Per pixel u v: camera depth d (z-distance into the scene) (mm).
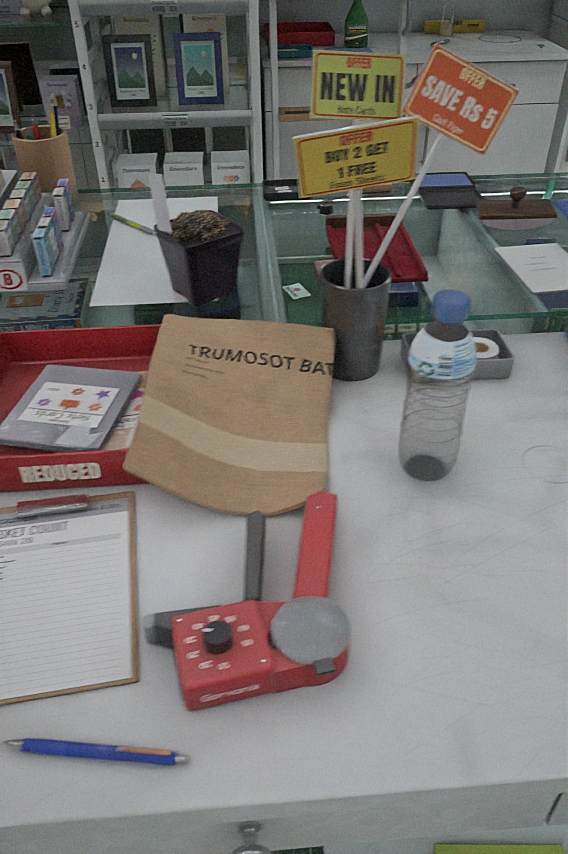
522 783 513
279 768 519
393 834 600
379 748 530
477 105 788
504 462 779
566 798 583
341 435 817
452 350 649
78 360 936
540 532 698
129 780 513
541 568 663
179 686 571
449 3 2568
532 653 592
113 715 552
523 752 527
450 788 509
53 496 742
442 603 632
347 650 572
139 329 917
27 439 774
